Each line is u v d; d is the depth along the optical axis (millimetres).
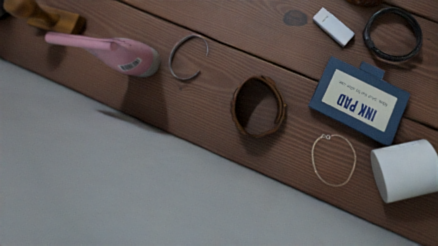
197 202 209
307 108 393
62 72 402
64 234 122
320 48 416
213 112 390
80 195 156
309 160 376
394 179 320
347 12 431
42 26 399
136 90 397
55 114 271
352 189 368
